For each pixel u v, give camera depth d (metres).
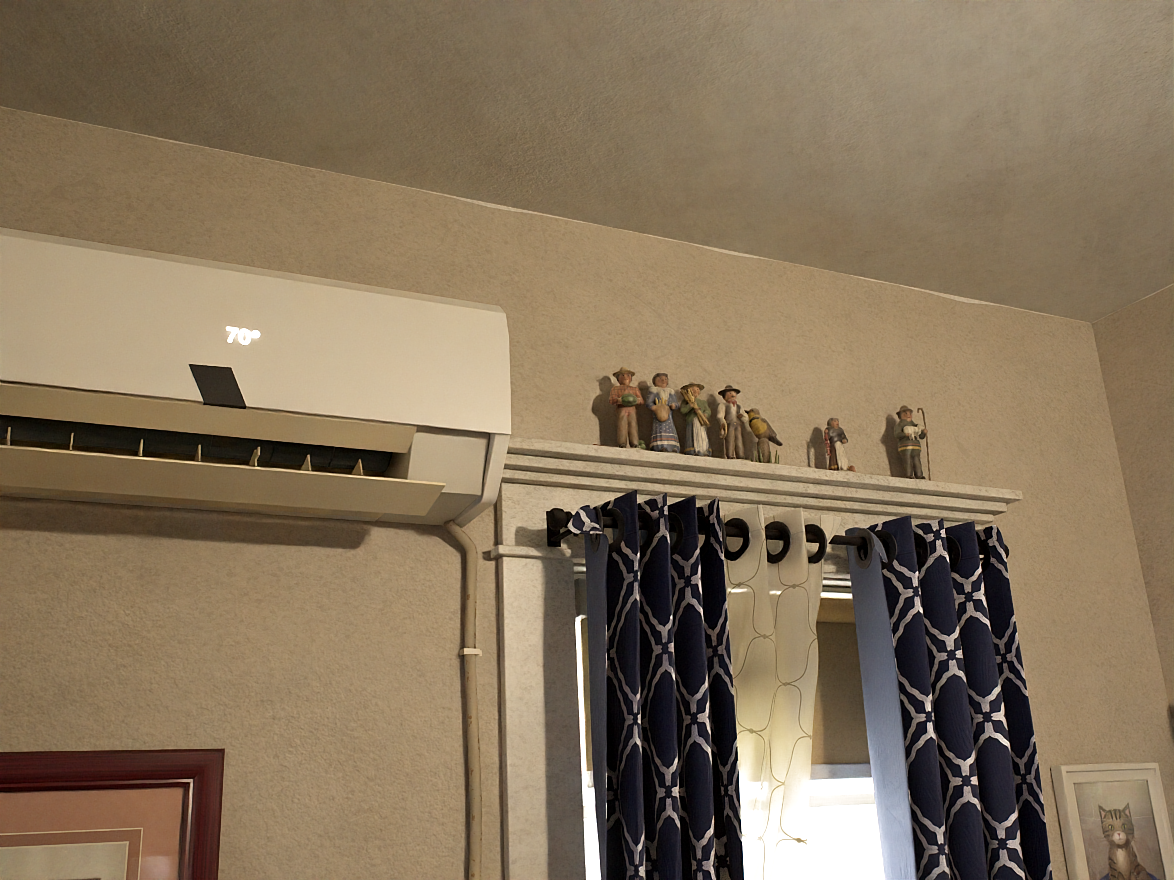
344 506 1.446
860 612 1.857
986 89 1.631
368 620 1.569
